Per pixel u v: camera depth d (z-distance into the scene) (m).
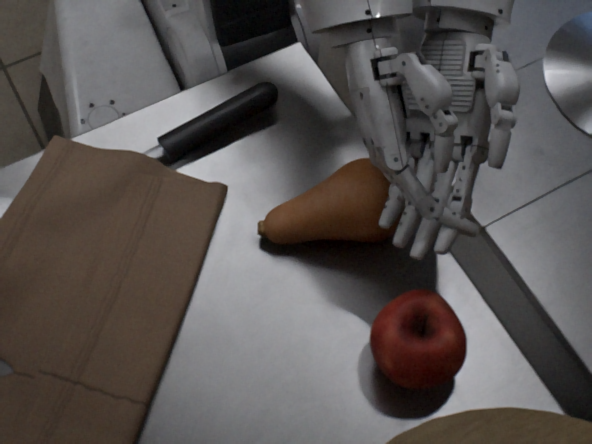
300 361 0.839
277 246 0.901
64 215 0.904
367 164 0.881
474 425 0.635
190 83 1.487
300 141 0.968
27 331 0.844
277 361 0.838
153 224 0.904
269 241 0.904
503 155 0.767
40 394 0.811
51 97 1.751
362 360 0.841
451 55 0.840
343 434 0.804
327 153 0.961
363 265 0.893
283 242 0.888
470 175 0.811
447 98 0.769
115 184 0.922
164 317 0.851
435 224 0.811
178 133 0.945
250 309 0.865
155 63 1.542
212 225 0.902
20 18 2.072
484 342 0.854
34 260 0.879
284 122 0.980
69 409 0.804
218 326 0.855
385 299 0.874
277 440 0.800
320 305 0.869
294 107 0.991
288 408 0.815
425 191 0.796
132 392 0.810
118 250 0.888
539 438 0.628
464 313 0.869
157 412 0.810
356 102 0.836
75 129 1.472
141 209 0.913
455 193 0.810
